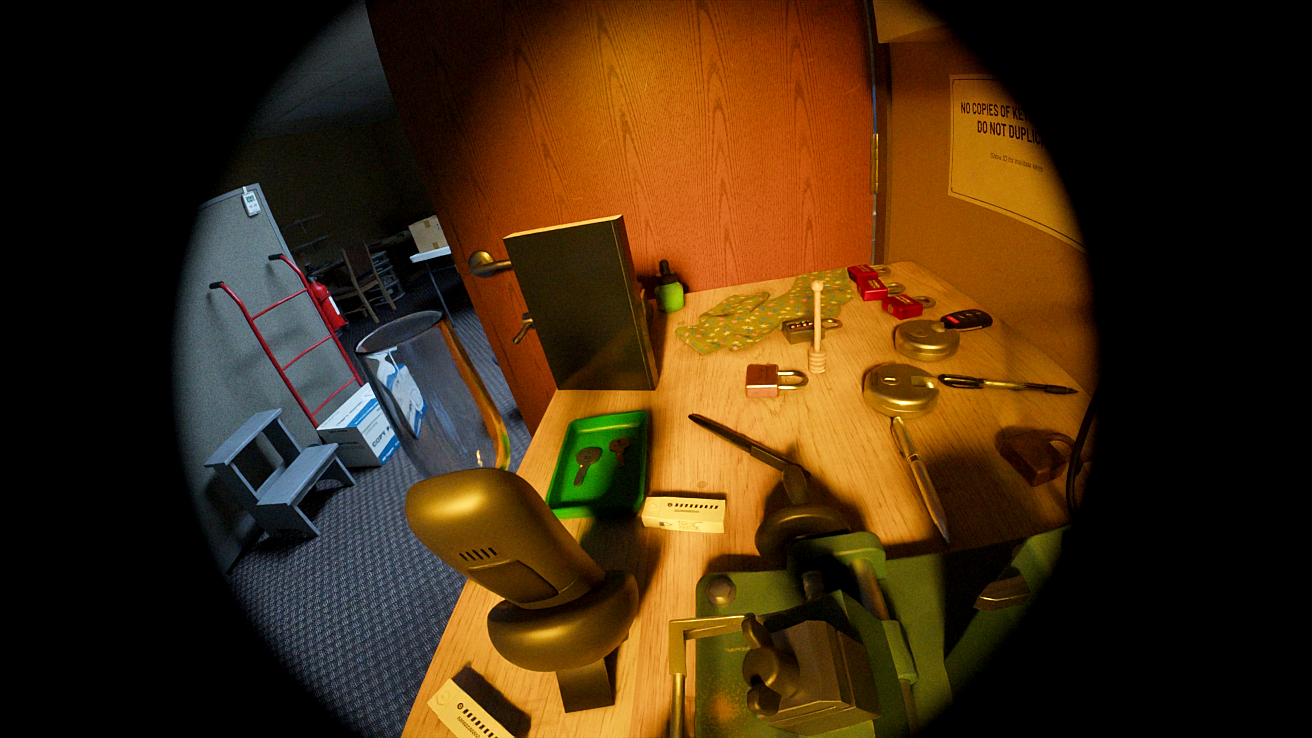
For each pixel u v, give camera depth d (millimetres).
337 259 4968
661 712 212
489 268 856
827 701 112
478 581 169
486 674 248
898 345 455
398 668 1096
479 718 212
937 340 424
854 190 784
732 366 511
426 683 246
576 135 772
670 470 379
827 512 235
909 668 162
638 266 902
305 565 1522
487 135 780
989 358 411
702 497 344
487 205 854
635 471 384
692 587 277
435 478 141
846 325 538
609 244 414
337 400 2334
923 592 216
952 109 480
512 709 226
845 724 125
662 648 244
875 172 752
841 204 801
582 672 224
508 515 142
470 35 685
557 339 504
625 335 469
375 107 4723
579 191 828
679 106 734
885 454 338
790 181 788
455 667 254
